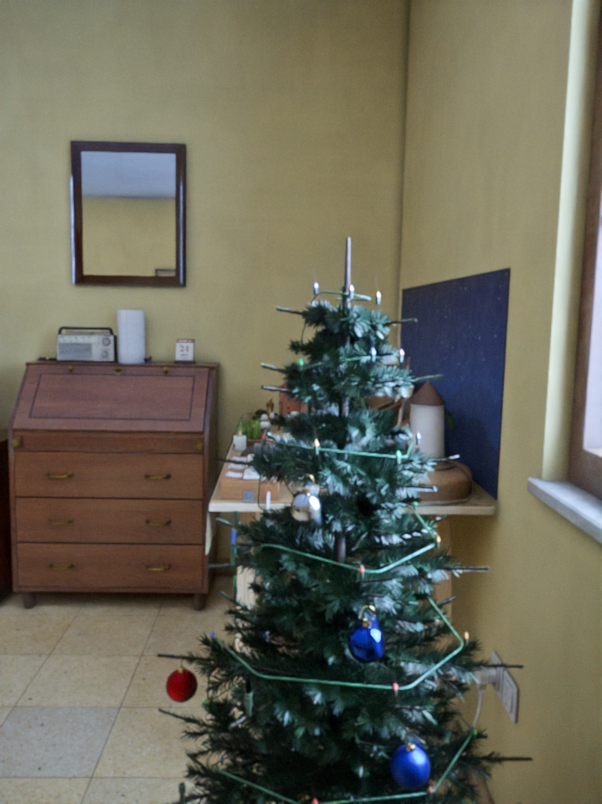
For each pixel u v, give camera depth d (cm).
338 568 99.4
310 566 98.3
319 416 106.0
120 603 294.6
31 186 304.9
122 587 284.2
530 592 145.2
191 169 305.5
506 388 162.8
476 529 185.3
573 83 130.4
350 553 107.3
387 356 99.9
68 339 298.9
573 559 124.4
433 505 165.3
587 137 131.7
